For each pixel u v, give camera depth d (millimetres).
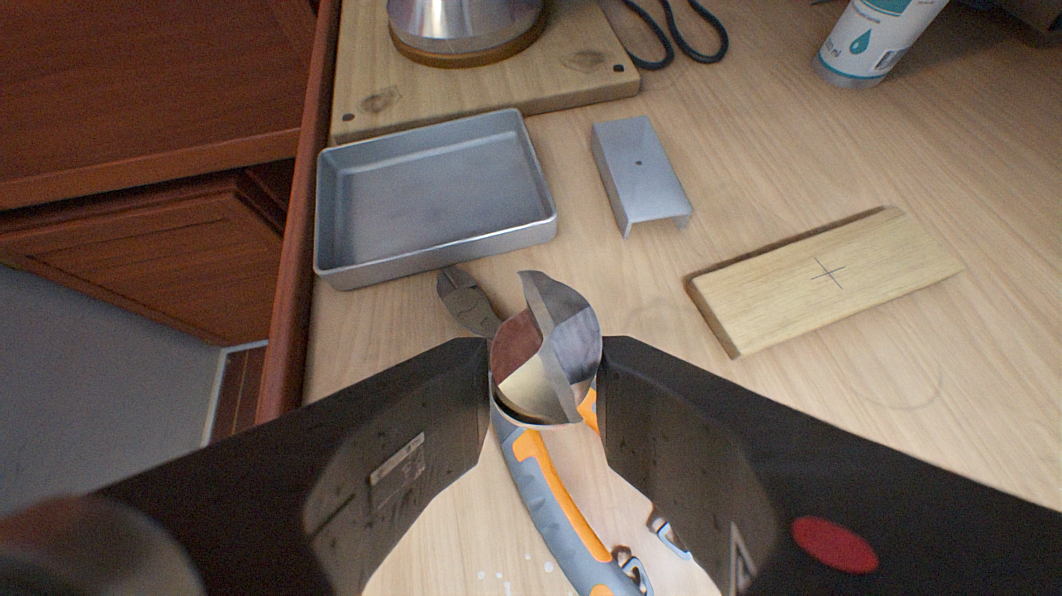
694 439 57
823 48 292
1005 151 249
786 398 185
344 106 293
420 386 69
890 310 203
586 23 325
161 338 995
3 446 664
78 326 813
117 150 567
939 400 180
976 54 297
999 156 247
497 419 172
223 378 1139
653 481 70
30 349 726
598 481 173
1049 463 165
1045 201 228
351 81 308
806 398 184
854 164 252
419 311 222
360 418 57
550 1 347
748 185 250
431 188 265
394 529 63
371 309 225
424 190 264
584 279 225
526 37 306
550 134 287
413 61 315
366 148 266
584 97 291
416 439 68
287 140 601
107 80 483
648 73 314
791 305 193
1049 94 271
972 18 319
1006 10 289
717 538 53
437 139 274
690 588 153
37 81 470
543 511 153
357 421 56
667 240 234
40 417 721
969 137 257
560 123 292
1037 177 237
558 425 72
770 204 241
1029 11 273
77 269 745
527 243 232
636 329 207
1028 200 230
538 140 285
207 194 660
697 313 209
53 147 546
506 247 230
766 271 203
